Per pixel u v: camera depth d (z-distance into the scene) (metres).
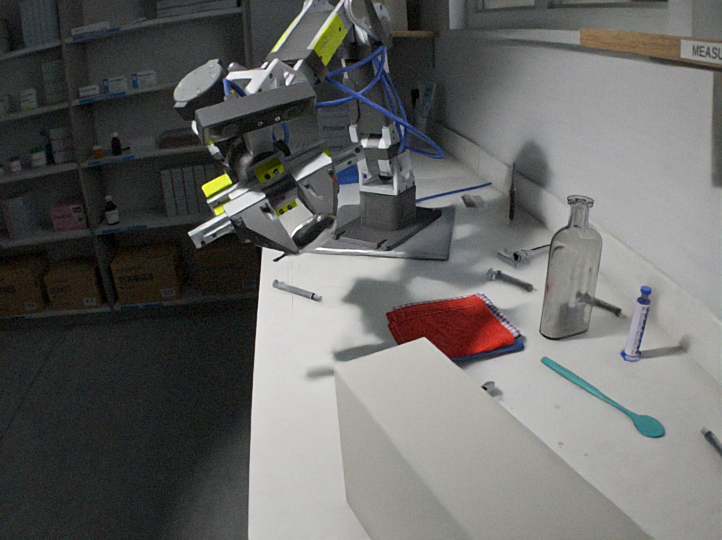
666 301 0.626
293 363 0.620
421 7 1.710
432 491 0.255
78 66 2.076
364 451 0.341
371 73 0.792
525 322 0.680
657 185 0.641
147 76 2.086
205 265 2.490
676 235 0.612
